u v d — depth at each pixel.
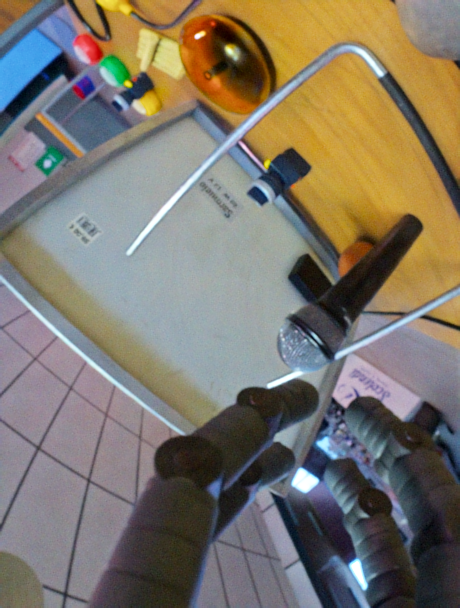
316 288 0.381
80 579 1.445
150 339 0.266
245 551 3.162
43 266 0.222
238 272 0.337
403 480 0.066
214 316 0.309
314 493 11.800
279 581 2.980
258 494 4.828
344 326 0.209
